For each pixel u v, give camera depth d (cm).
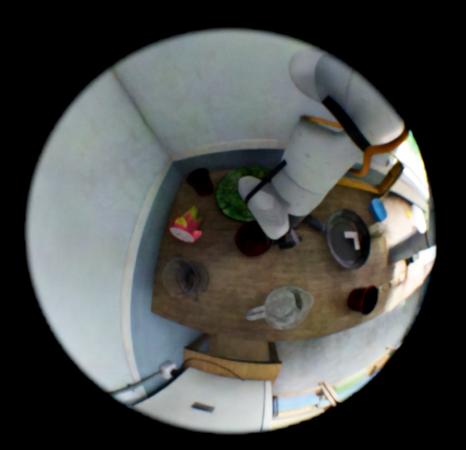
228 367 41.6
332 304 25.3
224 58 9.0
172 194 51.1
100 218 20.8
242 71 13.4
